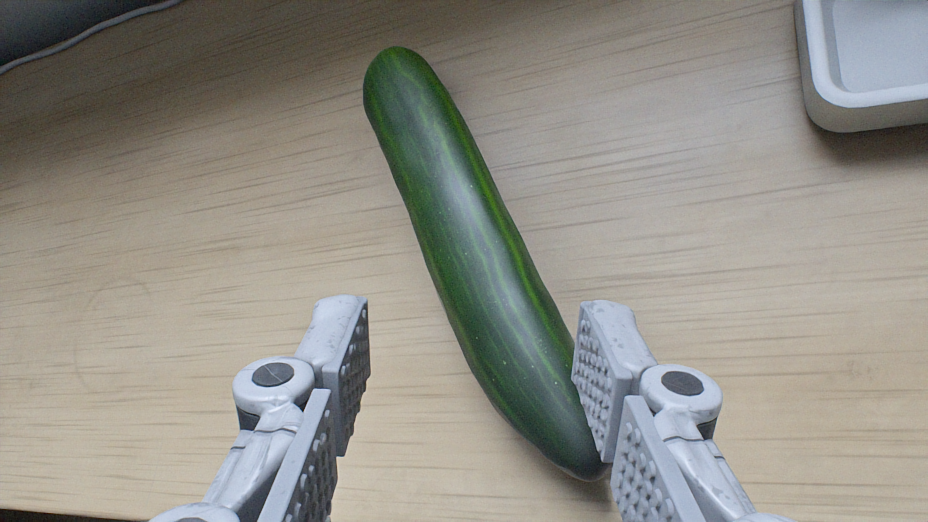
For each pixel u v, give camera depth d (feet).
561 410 0.608
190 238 1.058
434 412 0.790
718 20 0.752
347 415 0.425
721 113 0.725
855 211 0.642
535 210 0.797
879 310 0.613
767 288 0.660
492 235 0.685
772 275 0.661
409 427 0.800
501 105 0.856
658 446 0.335
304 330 0.909
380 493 0.796
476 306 0.665
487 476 0.742
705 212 0.706
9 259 1.275
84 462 1.040
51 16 1.400
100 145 1.232
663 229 0.722
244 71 1.100
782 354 0.640
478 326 0.661
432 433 0.785
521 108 0.841
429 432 0.787
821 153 0.669
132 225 1.132
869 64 0.639
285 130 1.022
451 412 0.781
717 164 0.713
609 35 0.810
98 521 3.919
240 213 1.021
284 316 0.931
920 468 0.570
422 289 0.840
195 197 1.077
